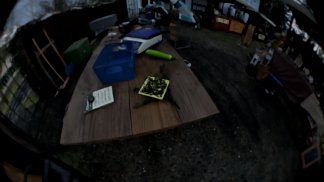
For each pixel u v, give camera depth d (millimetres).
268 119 1096
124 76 475
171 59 607
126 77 483
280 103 1279
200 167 839
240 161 812
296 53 856
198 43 2718
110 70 552
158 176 803
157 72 534
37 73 961
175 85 471
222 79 1662
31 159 530
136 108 393
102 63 515
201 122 1159
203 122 1158
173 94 437
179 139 1040
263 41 5057
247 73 1835
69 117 357
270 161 697
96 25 2883
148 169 846
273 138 886
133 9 4467
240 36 4379
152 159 910
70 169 380
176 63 591
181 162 886
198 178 770
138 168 849
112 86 474
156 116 371
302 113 1005
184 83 480
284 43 1105
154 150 969
